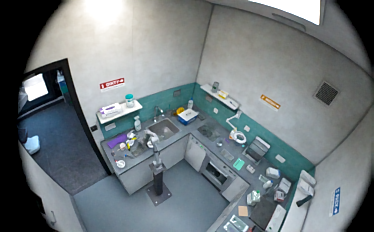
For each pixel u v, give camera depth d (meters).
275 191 1.717
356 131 1.045
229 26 1.746
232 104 2.085
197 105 2.827
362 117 1.010
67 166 2.097
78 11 0.750
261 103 1.901
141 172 1.906
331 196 0.890
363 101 0.958
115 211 1.862
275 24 1.352
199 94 2.669
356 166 0.781
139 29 1.292
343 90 1.106
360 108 1.006
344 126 1.206
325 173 1.254
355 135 1.033
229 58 1.964
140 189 2.254
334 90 1.165
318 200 1.046
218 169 2.185
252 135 2.199
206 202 2.344
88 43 0.999
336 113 1.242
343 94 1.120
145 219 1.909
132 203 2.040
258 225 1.375
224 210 2.159
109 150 1.695
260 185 1.797
